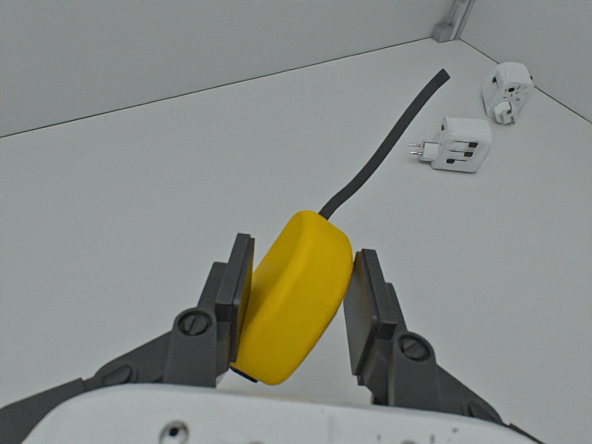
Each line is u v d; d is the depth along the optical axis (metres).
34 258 0.381
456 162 0.474
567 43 0.573
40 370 0.313
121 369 0.084
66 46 0.452
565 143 0.545
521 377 0.327
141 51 0.499
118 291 0.362
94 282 0.367
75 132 0.510
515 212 0.453
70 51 0.458
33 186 0.444
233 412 0.060
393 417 0.063
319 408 0.063
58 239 0.397
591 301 0.379
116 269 0.377
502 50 0.674
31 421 0.074
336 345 0.338
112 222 0.415
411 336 0.101
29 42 0.431
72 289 0.361
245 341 0.118
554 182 0.490
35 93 0.476
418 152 0.487
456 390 0.093
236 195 0.449
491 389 0.320
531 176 0.495
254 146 0.509
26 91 0.469
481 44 0.709
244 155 0.496
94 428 0.056
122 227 0.411
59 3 0.416
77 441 0.054
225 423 0.059
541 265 0.404
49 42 0.440
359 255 0.130
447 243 0.418
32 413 0.076
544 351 0.343
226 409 0.061
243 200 0.445
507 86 0.530
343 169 0.487
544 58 0.612
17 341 0.327
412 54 0.697
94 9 0.436
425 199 0.460
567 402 0.316
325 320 0.121
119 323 0.342
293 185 0.465
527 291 0.383
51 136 0.503
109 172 0.464
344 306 0.143
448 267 0.397
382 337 0.103
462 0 0.682
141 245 0.397
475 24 0.706
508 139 0.545
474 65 0.681
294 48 0.612
